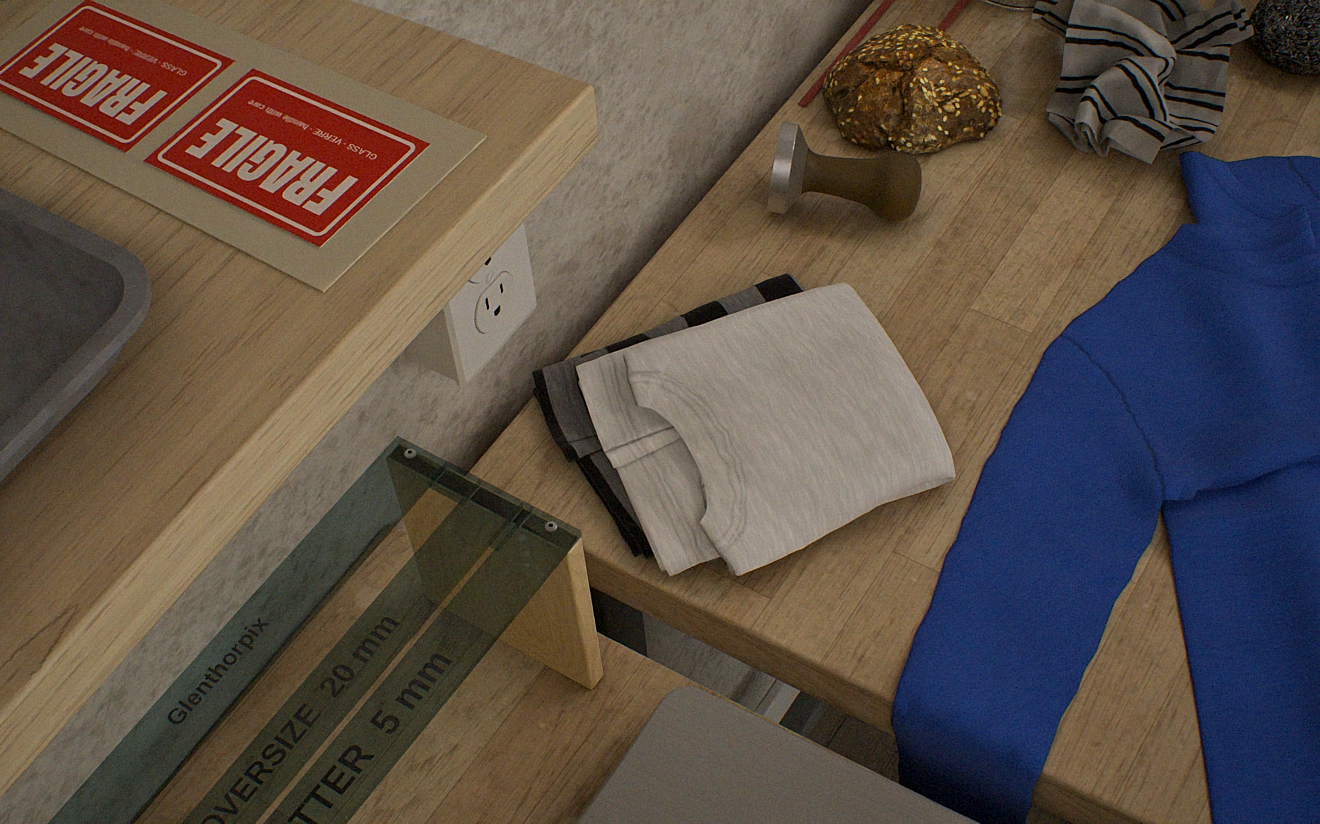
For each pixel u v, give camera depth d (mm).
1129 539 928
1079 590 910
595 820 795
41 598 416
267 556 883
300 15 560
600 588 975
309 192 501
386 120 520
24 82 548
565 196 1009
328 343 464
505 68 533
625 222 1090
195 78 540
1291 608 883
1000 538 935
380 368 484
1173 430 973
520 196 514
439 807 857
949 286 1060
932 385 1010
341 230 490
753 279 1074
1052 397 995
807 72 1248
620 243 1096
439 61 538
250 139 519
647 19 1009
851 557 937
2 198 475
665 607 947
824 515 930
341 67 540
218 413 451
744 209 1115
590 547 954
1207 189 1079
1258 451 934
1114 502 943
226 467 439
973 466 971
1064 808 858
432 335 894
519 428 1011
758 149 1151
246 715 898
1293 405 964
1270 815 815
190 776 876
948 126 1132
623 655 908
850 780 799
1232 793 825
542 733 881
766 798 796
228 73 541
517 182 509
